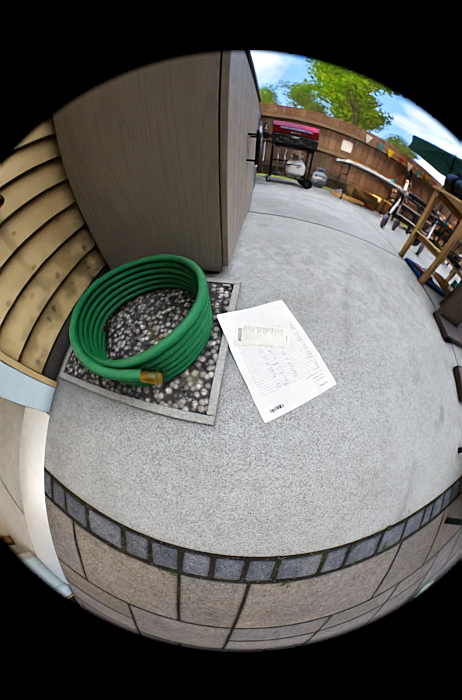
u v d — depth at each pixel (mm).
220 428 336
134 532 194
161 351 271
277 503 261
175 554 178
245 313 467
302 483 281
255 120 289
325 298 519
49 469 211
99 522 181
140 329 433
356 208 1515
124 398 340
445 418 313
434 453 261
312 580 123
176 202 308
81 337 272
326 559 163
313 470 294
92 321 338
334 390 379
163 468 287
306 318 474
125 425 322
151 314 457
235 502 262
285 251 639
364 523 205
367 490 254
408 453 283
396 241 1070
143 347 408
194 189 277
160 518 227
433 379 390
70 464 244
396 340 460
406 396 366
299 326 458
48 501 148
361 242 818
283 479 287
